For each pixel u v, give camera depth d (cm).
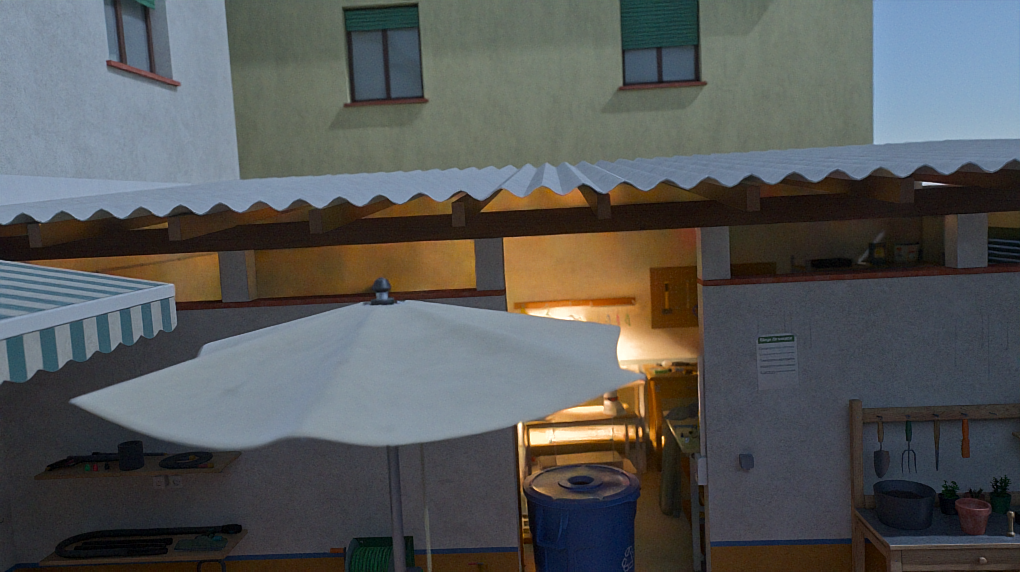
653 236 798.6
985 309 431.5
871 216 430.8
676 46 981.9
